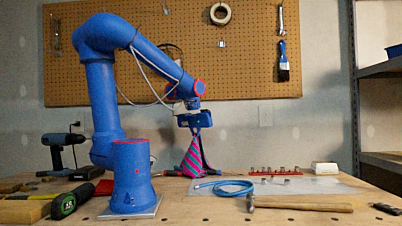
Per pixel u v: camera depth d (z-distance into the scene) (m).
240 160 1.175
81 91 1.213
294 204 0.629
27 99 1.261
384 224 0.529
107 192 0.809
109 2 1.199
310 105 1.147
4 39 1.271
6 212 0.591
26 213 0.588
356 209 0.620
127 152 0.632
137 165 0.642
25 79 1.262
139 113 1.213
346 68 1.133
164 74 0.788
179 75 0.816
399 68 1.001
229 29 1.153
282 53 1.111
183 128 1.196
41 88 1.255
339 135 1.137
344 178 0.920
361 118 1.129
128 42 0.660
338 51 1.136
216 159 1.184
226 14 1.153
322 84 1.142
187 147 1.195
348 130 1.134
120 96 1.197
